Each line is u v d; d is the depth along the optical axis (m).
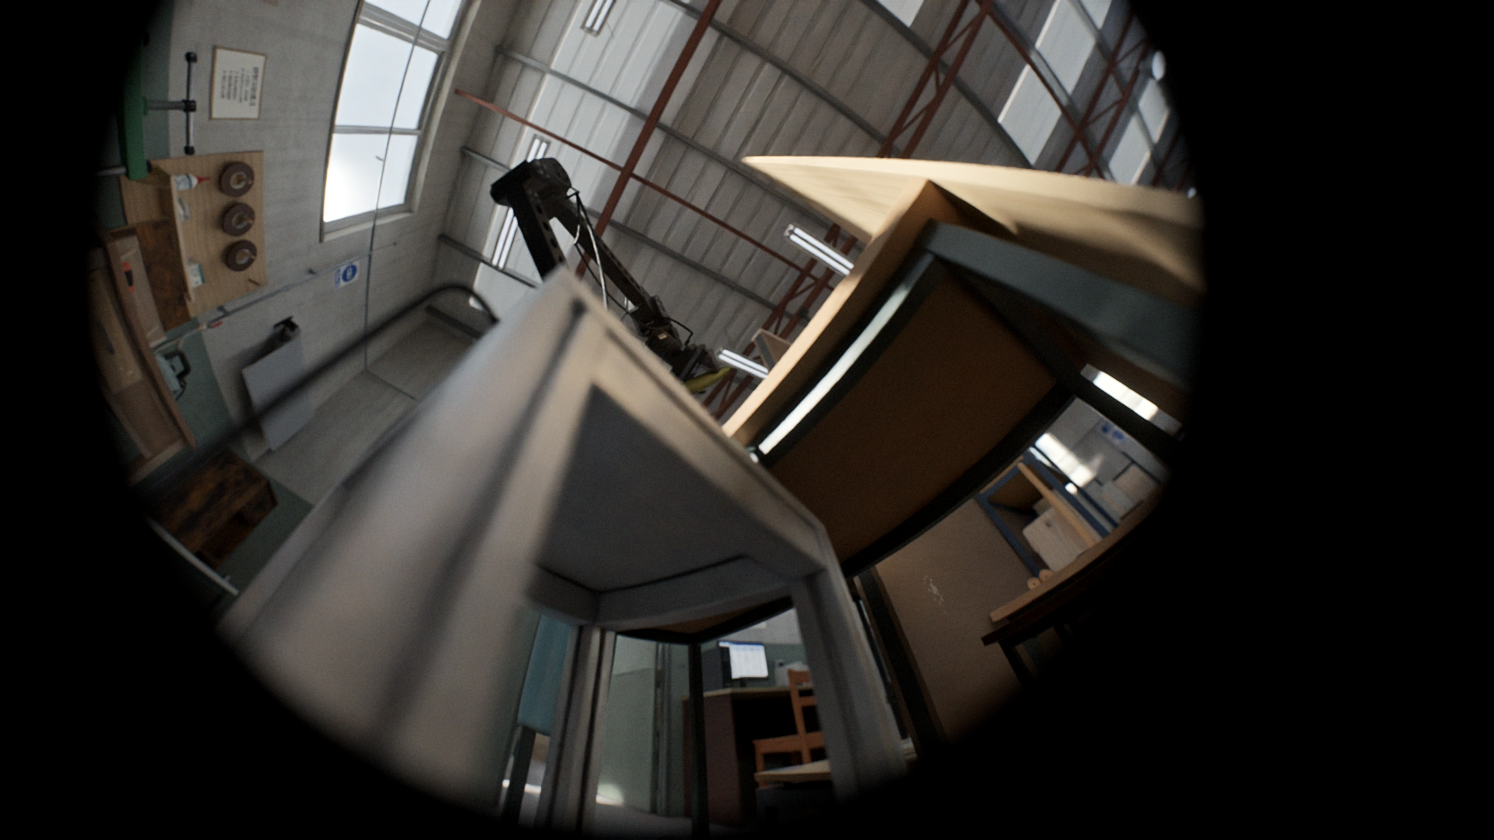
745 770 1.158
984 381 0.352
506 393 0.084
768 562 0.189
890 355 0.338
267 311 1.409
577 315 0.157
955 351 0.333
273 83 0.966
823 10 2.308
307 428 1.934
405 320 3.202
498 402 0.080
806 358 0.342
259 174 1.083
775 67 2.532
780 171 0.780
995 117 2.380
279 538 1.268
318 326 1.902
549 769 0.147
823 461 0.411
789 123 2.710
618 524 0.235
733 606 0.230
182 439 0.659
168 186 0.647
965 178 0.216
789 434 0.343
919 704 0.305
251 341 1.337
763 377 3.033
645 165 2.928
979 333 0.322
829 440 0.394
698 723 0.544
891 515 0.480
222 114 0.805
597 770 0.153
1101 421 2.678
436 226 3.063
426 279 3.321
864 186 0.439
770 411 0.374
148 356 0.503
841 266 2.575
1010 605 0.454
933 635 0.423
